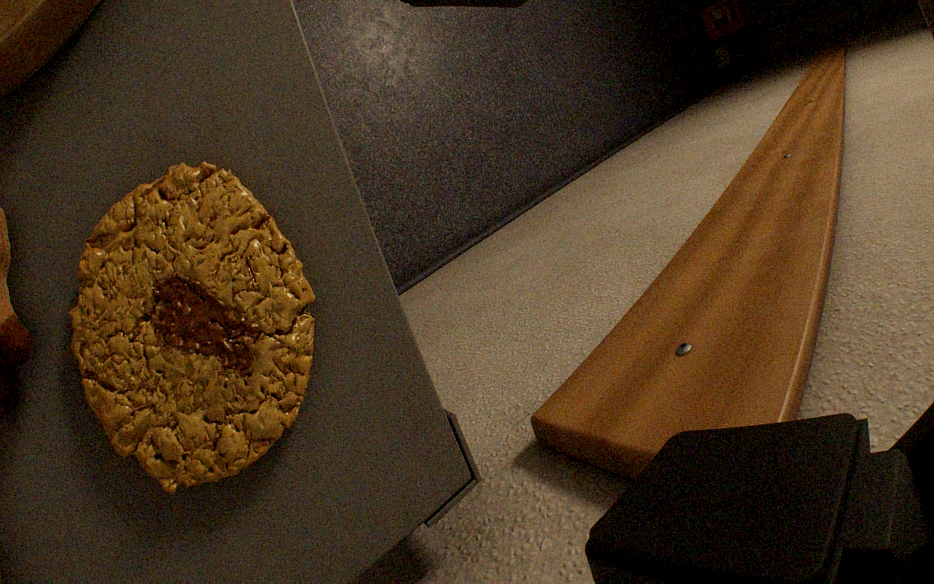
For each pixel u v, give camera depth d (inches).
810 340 5.58
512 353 14.44
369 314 6.03
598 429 7.16
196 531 4.51
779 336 6.05
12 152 3.25
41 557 3.13
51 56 3.46
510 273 25.11
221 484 4.78
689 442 2.47
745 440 2.04
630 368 8.29
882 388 4.13
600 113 60.34
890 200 7.52
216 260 4.56
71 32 3.55
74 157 3.84
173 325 4.23
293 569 5.17
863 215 8.06
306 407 5.48
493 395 12.37
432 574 6.93
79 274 3.66
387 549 5.94
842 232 8.24
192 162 4.78
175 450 4.14
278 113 5.43
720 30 86.38
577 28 59.22
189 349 4.30
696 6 87.35
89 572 3.55
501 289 22.88
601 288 15.37
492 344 16.20
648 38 70.82
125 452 3.85
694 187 20.56
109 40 4.04
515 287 21.79
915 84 12.70
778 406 4.85
